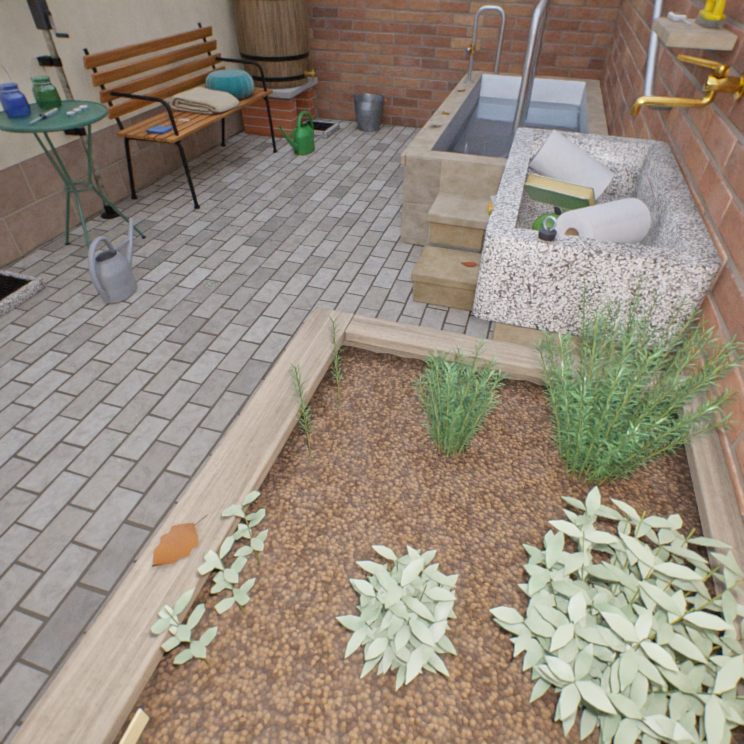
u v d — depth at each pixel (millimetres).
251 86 3638
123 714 560
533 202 1650
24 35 2533
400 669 618
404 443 922
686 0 1772
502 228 1113
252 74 4159
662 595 449
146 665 588
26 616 1323
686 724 448
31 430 1811
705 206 1186
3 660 1243
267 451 831
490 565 747
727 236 1024
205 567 573
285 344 2213
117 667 584
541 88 4124
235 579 583
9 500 1588
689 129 1429
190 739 580
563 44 3999
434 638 556
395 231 3065
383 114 4729
